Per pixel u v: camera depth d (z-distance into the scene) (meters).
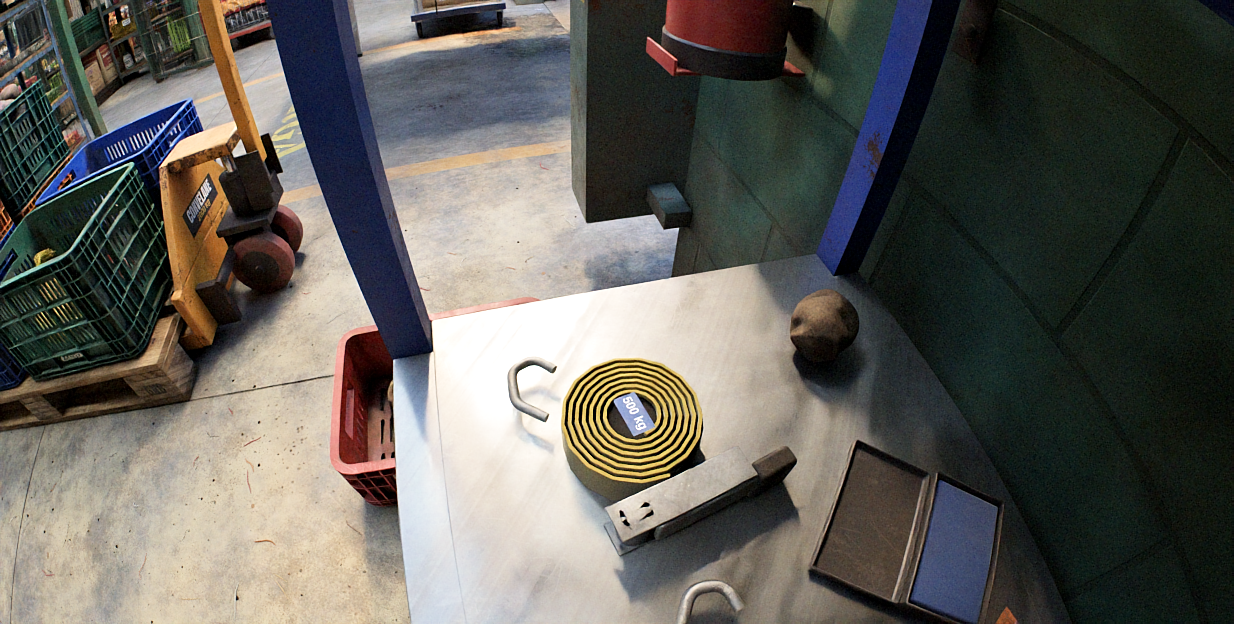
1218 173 0.118
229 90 0.783
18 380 0.654
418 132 1.694
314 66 0.210
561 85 1.991
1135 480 0.200
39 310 0.582
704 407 0.362
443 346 0.394
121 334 0.728
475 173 1.488
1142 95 0.163
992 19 0.268
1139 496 0.194
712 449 0.338
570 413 0.316
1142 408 0.200
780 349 0.401
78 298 0.613
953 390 0.405
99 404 0.806
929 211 0.403
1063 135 0.241
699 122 0.856
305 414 0.887
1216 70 0.096
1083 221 0.241
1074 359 0.264
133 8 2.199
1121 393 0.220
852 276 0.468
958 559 0.255
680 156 0.996
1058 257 0.270
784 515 0.303
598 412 0.318
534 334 0.406
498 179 1.463
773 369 0.387
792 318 0.387
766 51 0.473
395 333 0.367
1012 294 0.323
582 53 0.812
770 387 0.375
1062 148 0.245
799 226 0.630
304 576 0.667
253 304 1.088
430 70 2.168
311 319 1.061
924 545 0.268
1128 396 0.213
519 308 0.425
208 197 0.987
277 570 0.665
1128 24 0.153
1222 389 0.129
